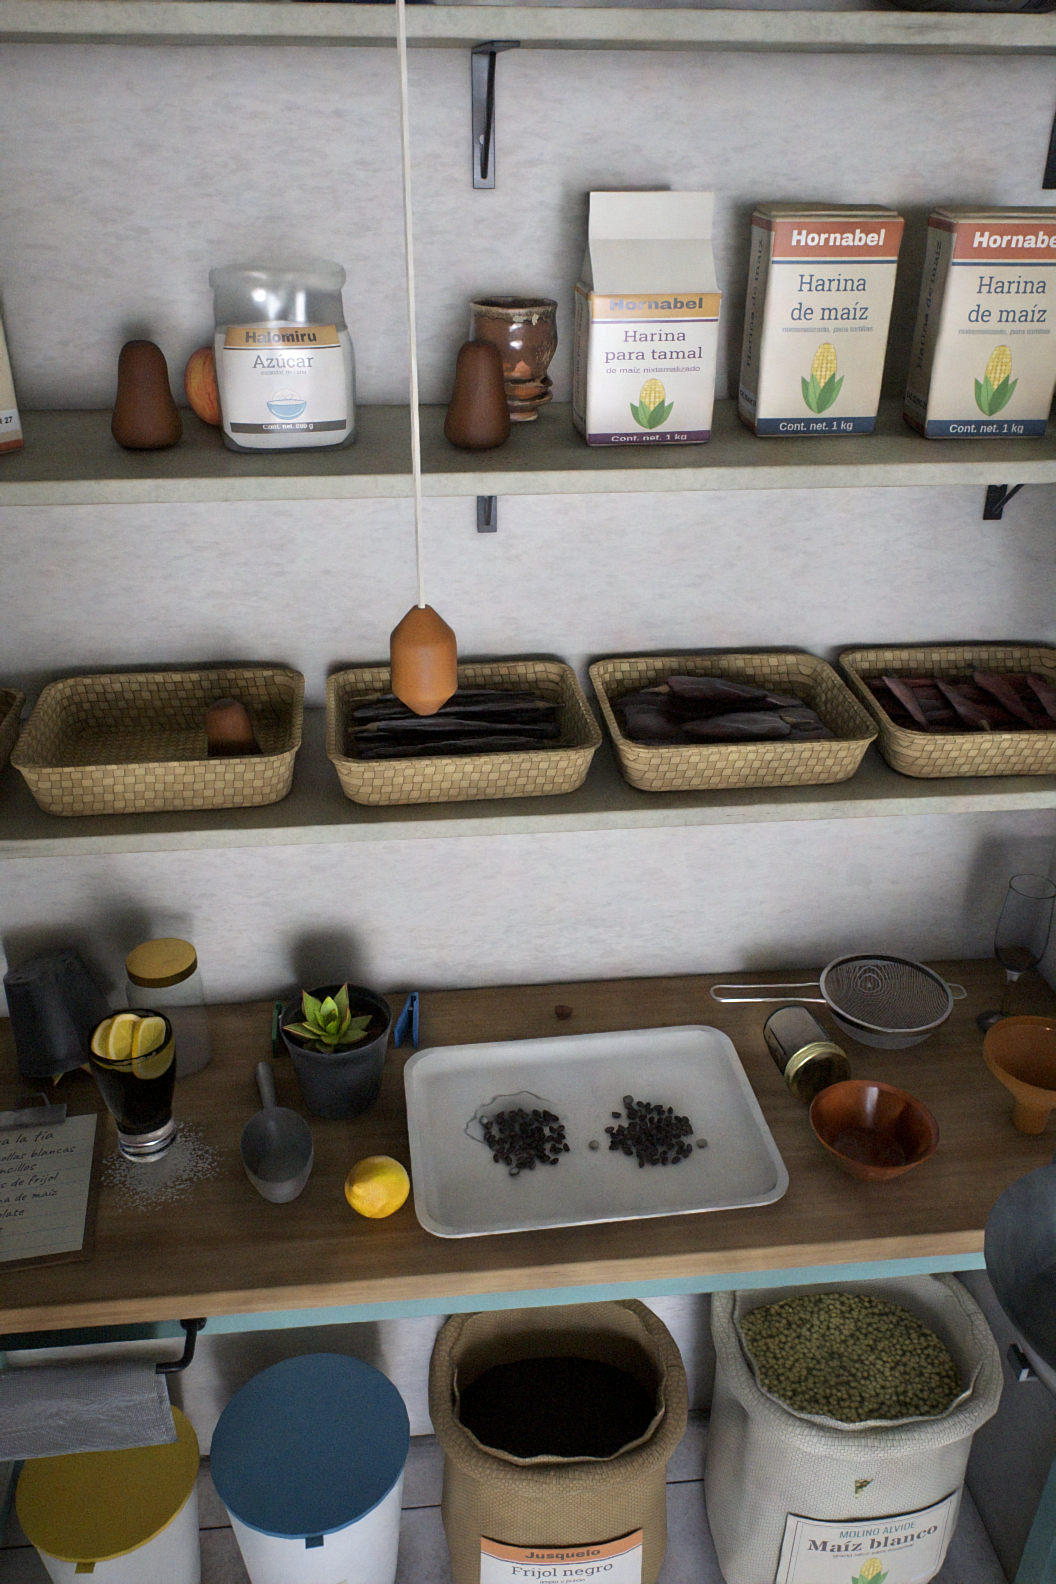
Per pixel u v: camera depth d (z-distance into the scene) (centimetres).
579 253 120.7
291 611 134.4
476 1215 127.3
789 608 140.3
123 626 133.2
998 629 144.3
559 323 123.5
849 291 108.3
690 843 153.5
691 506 133.6
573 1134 137.3
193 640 134.7
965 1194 130.7
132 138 112.3
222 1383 190.0
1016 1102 138.2
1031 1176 110.9
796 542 136.8
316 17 87.4
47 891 147.2
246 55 110.2
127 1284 120.0
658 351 107.0
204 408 114.2
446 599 135.6
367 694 135.2
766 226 106.9
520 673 136.8
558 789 121.8
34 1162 132.9
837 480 106.9
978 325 109.0
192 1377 188.7
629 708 131.9
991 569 140.7
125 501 101.5
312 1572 162.1
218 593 132.6
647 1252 123.8
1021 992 160.0
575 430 116.2
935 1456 158.1
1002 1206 108.0
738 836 153.8
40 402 121.8
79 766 114.2
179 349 120.9
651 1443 156.8
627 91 114.7
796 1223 127.1
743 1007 157.0
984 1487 188.2
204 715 133.9
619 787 124.2
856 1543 162.8
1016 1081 131.4
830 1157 135.0
